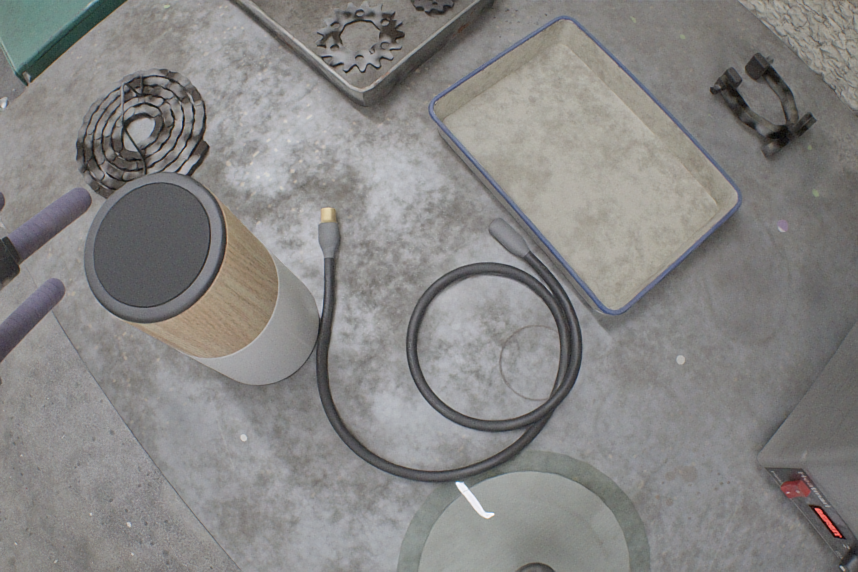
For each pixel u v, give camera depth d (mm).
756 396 440
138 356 448
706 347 450
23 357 1323
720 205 471
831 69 500
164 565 1211
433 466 430
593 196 477
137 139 494
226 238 274
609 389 443
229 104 501
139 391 442
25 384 1307
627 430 435
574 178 481
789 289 461
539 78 504
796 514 416
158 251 270
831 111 503
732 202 454
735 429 434
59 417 1289
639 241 468
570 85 502
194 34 520
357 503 423
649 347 450
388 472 422
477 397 442
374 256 468
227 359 349
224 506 421
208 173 485
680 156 481
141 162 481
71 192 338
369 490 425
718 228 473
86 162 488
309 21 519
